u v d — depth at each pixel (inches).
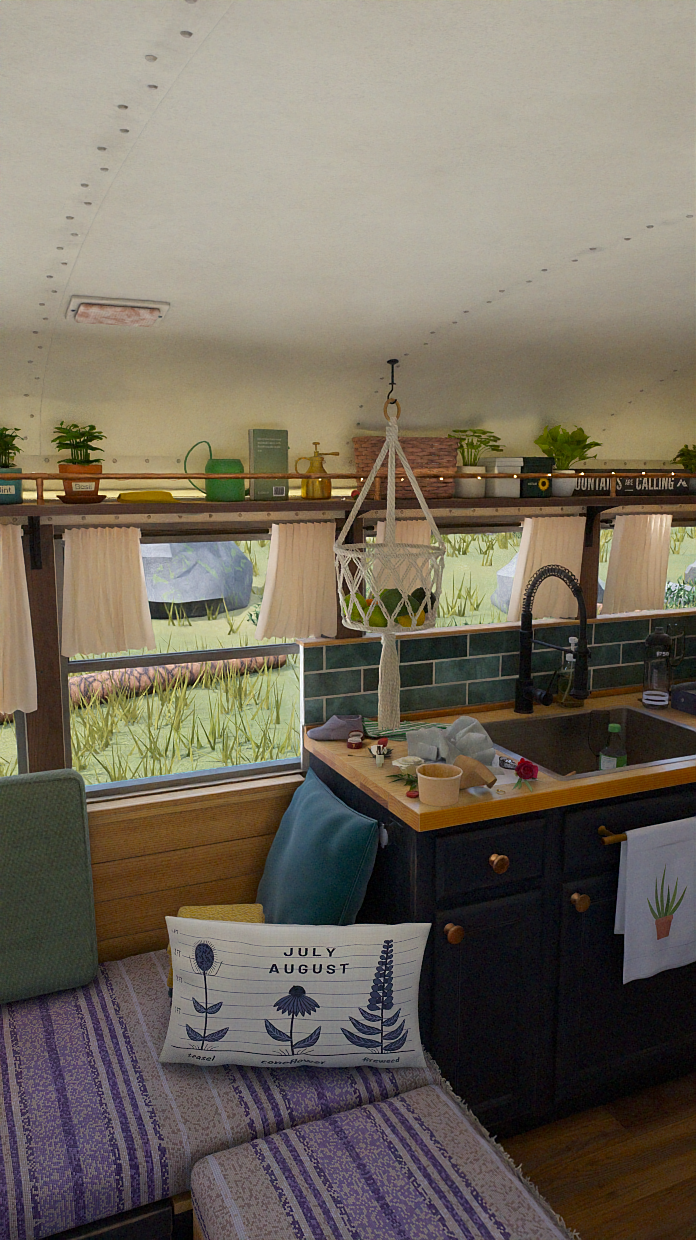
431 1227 53.97
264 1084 67.41
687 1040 90.63
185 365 76.40
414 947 68.89
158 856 86.95
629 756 104.98
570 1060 84.29
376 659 97.17
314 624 92.42
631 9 25.95
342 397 86.76
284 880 82.39
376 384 85.56
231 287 62.31
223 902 90.46
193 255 55.96
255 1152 60.09
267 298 64.96
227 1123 63.87
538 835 78.84
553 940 82.34
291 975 66.78
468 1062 79.74
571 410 98.63
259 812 90.65
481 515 100.39
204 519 87.72
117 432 82.59
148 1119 63.76
